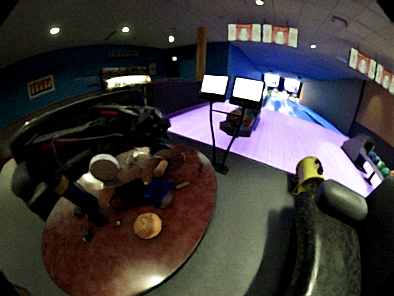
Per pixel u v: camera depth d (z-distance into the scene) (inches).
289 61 224.58
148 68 229.35
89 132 10.79
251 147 81.73
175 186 25.38
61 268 6.23
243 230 34.76
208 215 19.88
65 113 38.36
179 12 84.16
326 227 16.32
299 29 69.36
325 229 16.00
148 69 230.49
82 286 5.80
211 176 28.42
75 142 9.93
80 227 13.78
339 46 53.99
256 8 61.68
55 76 93.40
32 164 6.11
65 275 5.71
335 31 37.80
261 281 19.52
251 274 21.95
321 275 8.08
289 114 205.89
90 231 13.89
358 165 61.96
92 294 5.52
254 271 22.58
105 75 167.52
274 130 113.70
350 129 127.64
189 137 90.50
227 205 43.87
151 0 56.72
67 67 104.35
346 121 144.93
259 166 64.44
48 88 90.52
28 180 17.29
